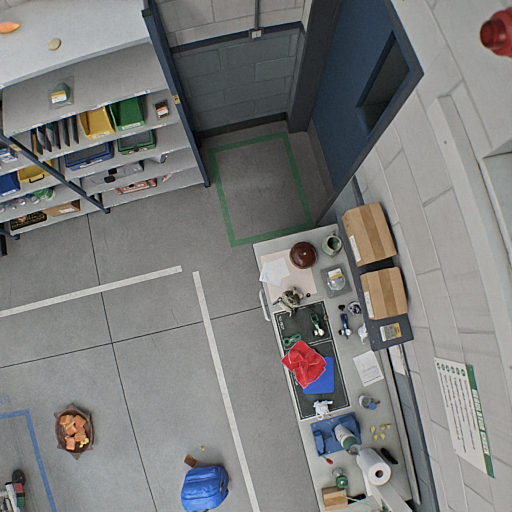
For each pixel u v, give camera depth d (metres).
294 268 2.171
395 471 2.020
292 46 2.247
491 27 0.602
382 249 1.560
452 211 1.110
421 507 1.954
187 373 2.966
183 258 3.085
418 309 1.534
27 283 3.051
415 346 1.645
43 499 2.808
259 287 3.057
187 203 3.144
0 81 1.318
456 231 1.115
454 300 1.221
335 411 2.067
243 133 3.227
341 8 1.790
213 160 3.193
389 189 1.542
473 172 0.918
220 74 2.372
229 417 2.922
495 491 1.129
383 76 2.834
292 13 1.946
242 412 2.928
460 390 1.279
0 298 3.032
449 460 1.482
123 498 2.824
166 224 3.121
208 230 3.115
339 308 2.127
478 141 0.895
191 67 2.223
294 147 3.212
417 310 1.546
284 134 3.227
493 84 0.776
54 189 2.650
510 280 0.881
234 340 3.002
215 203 3.145
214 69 2.303
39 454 2.861
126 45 1.350
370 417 2.063
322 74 2.388
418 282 1.482
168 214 3.132
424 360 1.574
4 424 2.890
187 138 2.356
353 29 1.739
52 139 1.940
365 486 2.009
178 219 3.127
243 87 2.588
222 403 2.937
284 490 2.845
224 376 2.965
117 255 3.086
